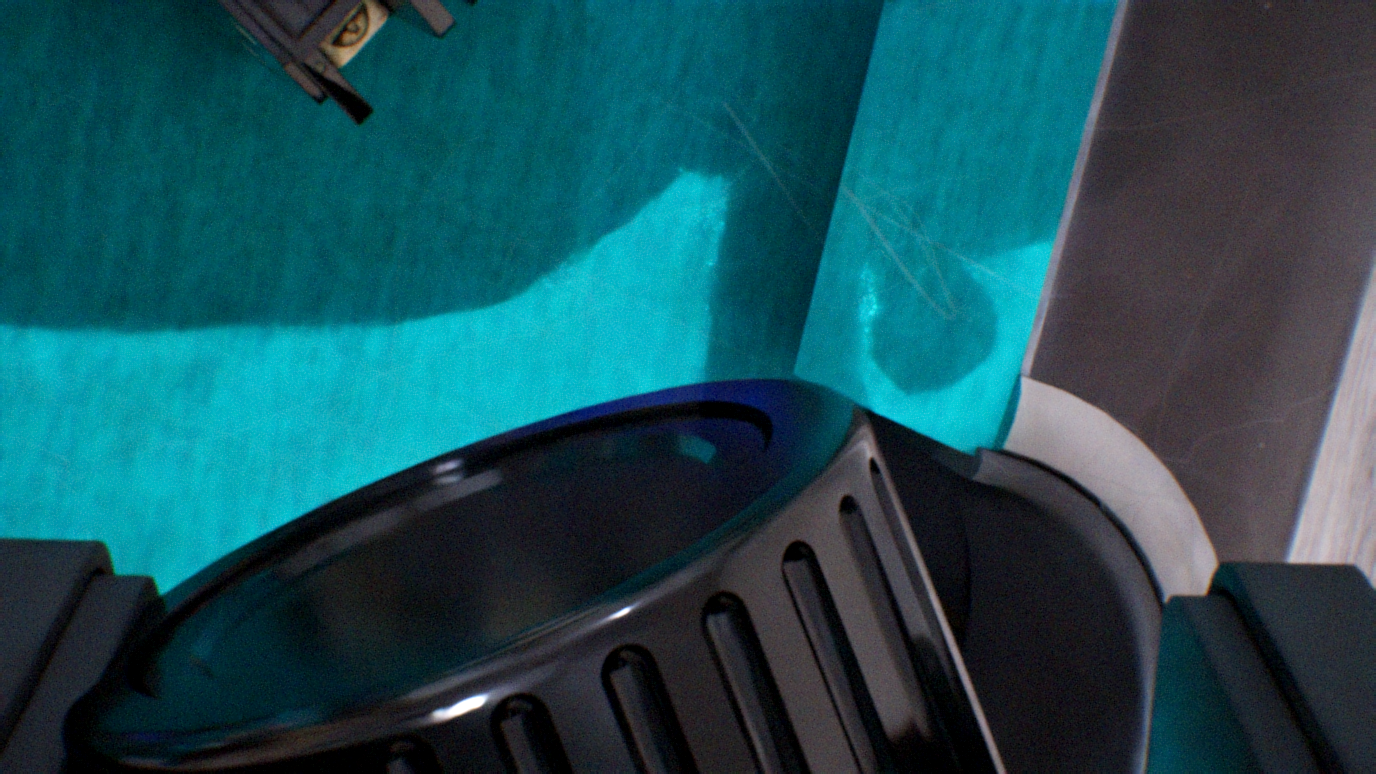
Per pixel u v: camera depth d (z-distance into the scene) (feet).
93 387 1.373
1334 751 0.267
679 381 1.507
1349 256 1.527
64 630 0.296
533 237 1.446
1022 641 1.670
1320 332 1.531
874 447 0.280
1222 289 1.479
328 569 0.308
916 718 0.273
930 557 1.858
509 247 1.442
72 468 1.381
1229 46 1.435
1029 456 1.446
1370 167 1.512
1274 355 1.511
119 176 1.346
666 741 0.248
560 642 0.242
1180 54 1.424
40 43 1.312
